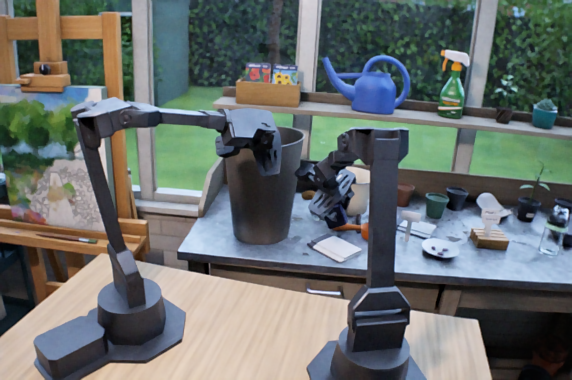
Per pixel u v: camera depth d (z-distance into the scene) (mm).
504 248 1270
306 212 1467
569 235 1304
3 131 1329
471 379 751
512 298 1183
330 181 1063
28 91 1271
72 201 1395
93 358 734
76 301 909
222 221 1370
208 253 1181
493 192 1607
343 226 1327
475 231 1311
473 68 1531
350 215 1452
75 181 1366
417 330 884
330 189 1080
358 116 1413
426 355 813
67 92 1260
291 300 968
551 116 1388
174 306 908
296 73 1500
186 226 1862
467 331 882
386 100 1408
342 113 1415
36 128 1313
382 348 709
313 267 1159
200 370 753
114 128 655
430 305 1209
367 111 1425
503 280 1119
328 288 1220
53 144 1327
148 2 1578
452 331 882
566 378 1643
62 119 1293
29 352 750
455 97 1417
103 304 780
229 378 740
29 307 1985
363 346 701
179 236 1884
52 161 1349
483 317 1885
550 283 1109
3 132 1330
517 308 1194
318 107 1471
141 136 1756
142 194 1851
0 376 686
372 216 683
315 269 1161
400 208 1539
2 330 1818
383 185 679
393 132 697
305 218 1422
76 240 1387
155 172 1829
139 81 1674
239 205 1192
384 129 696
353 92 1439
